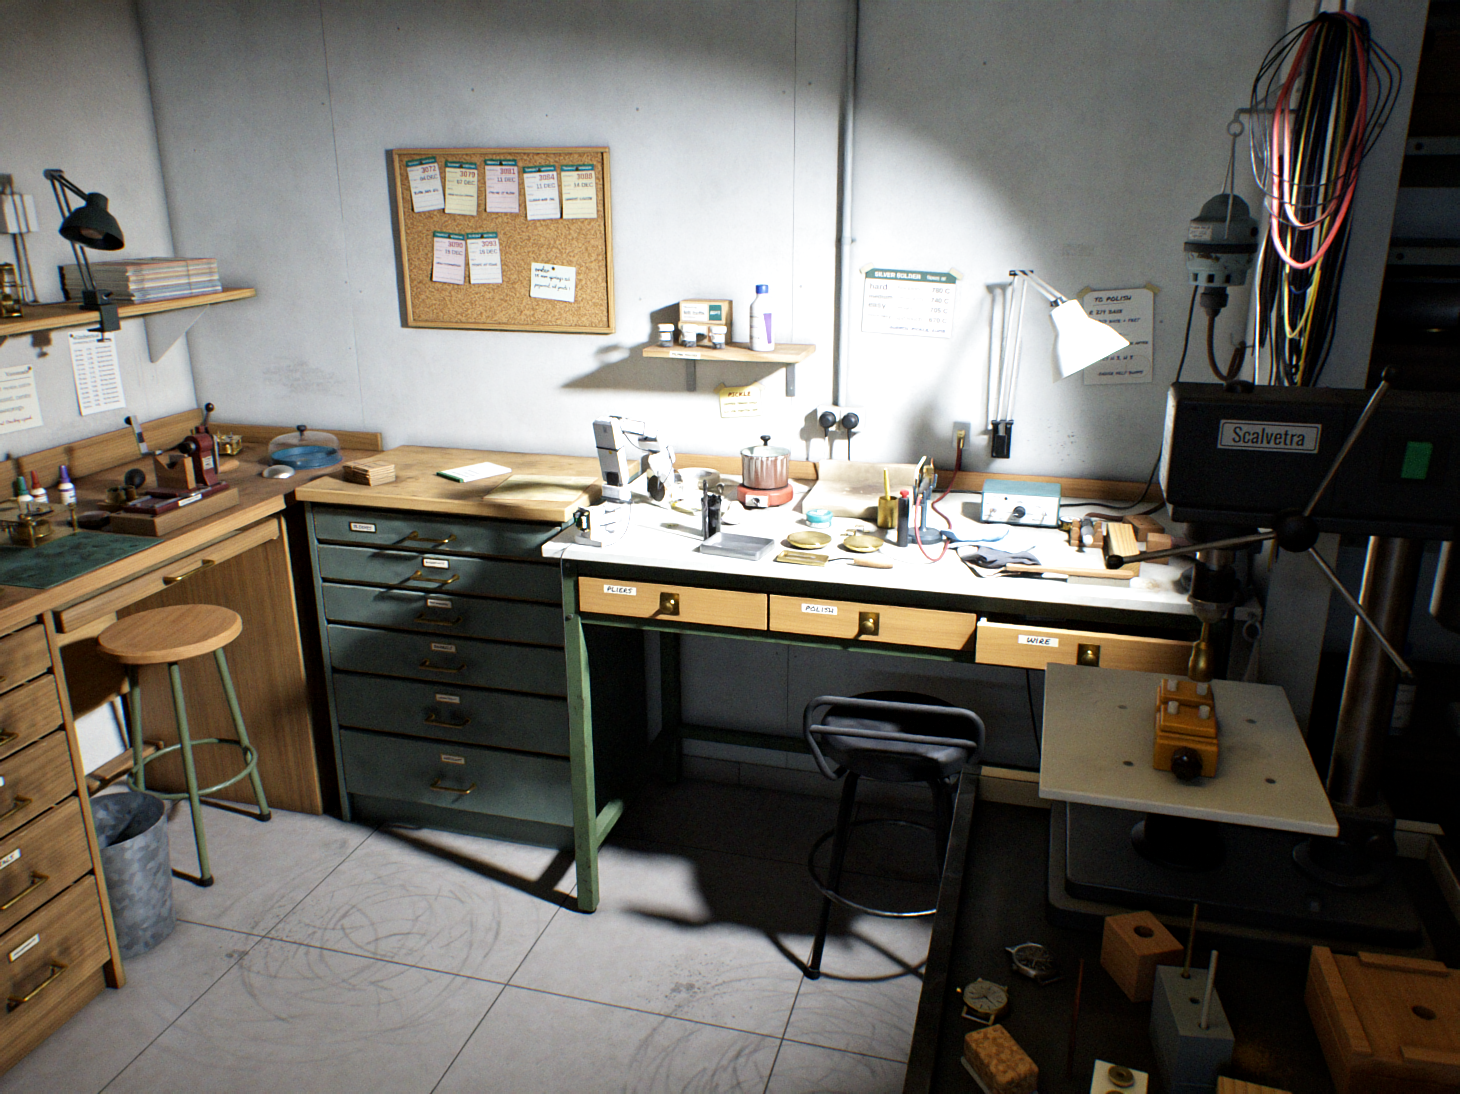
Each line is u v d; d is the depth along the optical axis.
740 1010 2.361
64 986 2.286
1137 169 2.494
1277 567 2.026
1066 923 0.982
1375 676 0.923
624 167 2.798
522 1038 2.287
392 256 3.038
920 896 2.728
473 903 2.709
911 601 2.221
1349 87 1.724
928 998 0.864
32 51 2.732
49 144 2.798
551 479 2.814
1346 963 0.873
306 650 2.961
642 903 2.707
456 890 2.759
